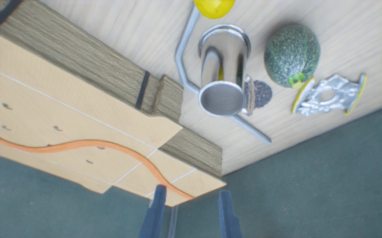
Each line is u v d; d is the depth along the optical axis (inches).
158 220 7.78
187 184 28.62
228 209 8.51
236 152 30.16
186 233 37.68
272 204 26.60
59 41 16.89
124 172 28.09
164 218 41.65
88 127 21.25
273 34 16.98
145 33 18.20
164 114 19.45
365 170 20.25
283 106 22.60
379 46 16.69
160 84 21.02
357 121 22.39
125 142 22.52
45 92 18.08
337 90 19.82
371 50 17.00
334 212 20.99
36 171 32.14
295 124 24.45
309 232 22.10
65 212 32.53
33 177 31.68
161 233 40.27
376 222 18.26
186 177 27.07
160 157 24.04
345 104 20.84
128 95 18.89
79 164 27.81
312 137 25.73
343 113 22.34
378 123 20.82
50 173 33.10
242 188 31.38
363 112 21.91
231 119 25.10
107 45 19.50
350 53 17.39
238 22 16.59
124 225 36.88
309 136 25.73
